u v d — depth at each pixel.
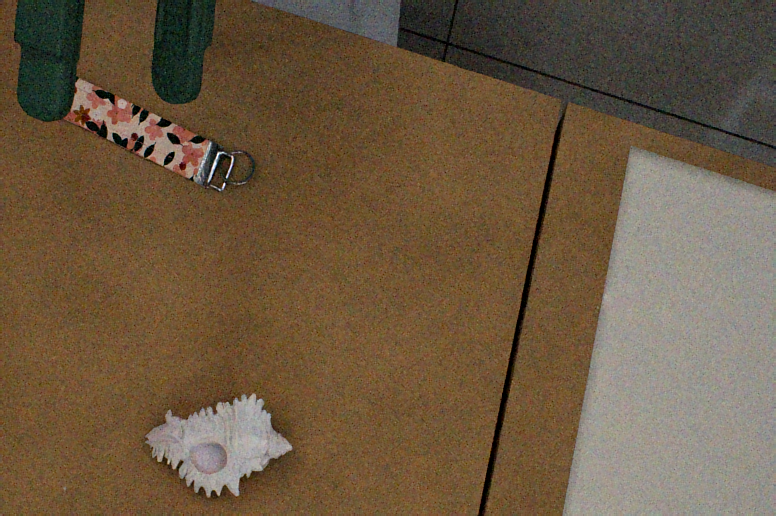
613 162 0.897
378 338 0.855
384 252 0.871
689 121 1.785
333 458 0.834
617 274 0.877
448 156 0.891
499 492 0.835
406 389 0.848
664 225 0.888
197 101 0.889
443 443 0.841
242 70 0.897
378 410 0.843
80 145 0.876
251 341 0.849
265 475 0.828
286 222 0.871
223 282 0.858
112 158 0.875
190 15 0.701
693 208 0.892
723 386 0.862
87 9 0.901
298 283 0.861
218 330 0.850
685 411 0.856
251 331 0.851
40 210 0.862
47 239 0.858
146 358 0.842
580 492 0.838
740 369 0.866
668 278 0.878
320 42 0.906
